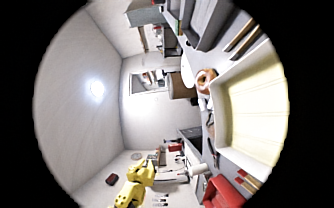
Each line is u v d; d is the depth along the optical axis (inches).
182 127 65.67
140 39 52.10
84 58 24.10
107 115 51.57
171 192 17.30
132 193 2.08
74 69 19.02
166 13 11.78
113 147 49.61
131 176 3.92
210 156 7.23
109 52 49.76
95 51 31.91
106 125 48.22
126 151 62.21
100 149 34.86
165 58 74.85
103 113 46.90
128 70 76.14
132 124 68.86
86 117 29.89
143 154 57.32
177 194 15.67
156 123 67.59
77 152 17.11
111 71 58.29
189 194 14.30
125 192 1.99
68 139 14.54
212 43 4.23
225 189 2.01
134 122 68.95
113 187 16.94
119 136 63.28
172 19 10.28
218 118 5.00
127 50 67.26
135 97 71.61
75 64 18.75
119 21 27.40
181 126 65.84
